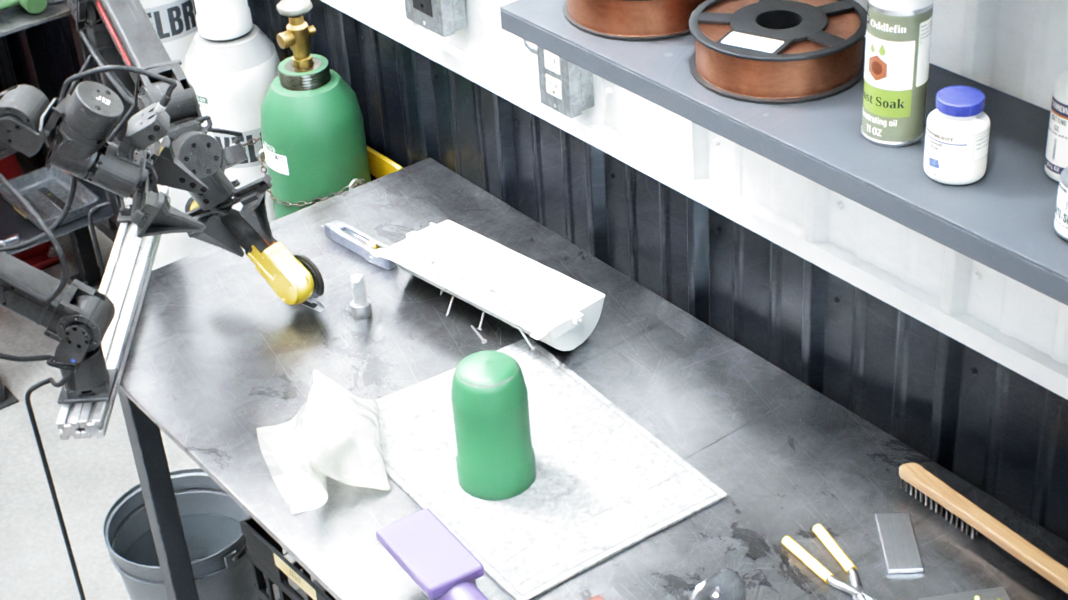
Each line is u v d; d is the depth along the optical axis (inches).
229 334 98.15
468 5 106.02
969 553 79.20
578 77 96.19
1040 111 71.28
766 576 78.73
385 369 94.31
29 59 158.28
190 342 97.70
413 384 92.98
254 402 92.47
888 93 68.27
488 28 103.99
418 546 77.60
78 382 90.78
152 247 105.04
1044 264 61.58
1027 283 62.51
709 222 94.83
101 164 83.95
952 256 79.42
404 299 100.12
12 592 133.96
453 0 104.33
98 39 99.91
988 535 78.76
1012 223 64.04
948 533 80.42
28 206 82.88
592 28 80.32
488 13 103.34
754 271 93.29
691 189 93.59
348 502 84.96
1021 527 80.47
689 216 94.85
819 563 78.61
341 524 83.59
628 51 78.52
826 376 91.78
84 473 146.00
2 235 154.25
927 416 86.41
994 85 74.34
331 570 80.85
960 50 75.13
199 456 88.79
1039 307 77.29
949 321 81.17
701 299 97.63
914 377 86.05
